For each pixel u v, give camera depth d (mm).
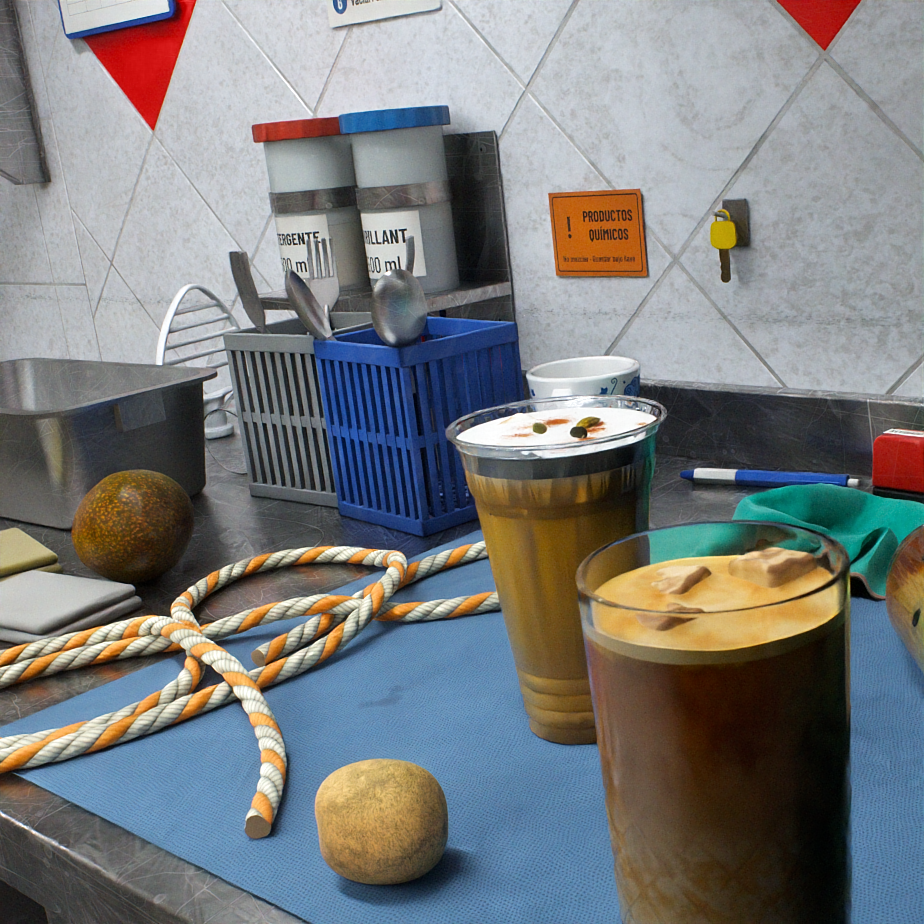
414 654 699
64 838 541
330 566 863
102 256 1577
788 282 976
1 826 566
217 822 541
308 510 1002
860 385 962
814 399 964
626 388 858
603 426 562
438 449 906
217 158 1377
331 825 467
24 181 1582
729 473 963
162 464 1039
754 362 1016
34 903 829
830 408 957
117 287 1575
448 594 787
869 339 946
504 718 613
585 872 481
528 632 563
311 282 1093
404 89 1173
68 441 969
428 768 571
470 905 467
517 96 1091
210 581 824
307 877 494
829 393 963
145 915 496
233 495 1066
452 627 733
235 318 1438
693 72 976
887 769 535
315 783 567
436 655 695
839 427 957
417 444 890
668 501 940
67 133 1548
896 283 920
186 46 1356
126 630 737
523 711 619
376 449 919
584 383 843
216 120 1359
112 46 1440
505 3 1071
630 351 1092
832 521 804
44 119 1573
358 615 714
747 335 1013
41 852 545
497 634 717
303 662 683
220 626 734
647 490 558
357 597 764
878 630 675
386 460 914
